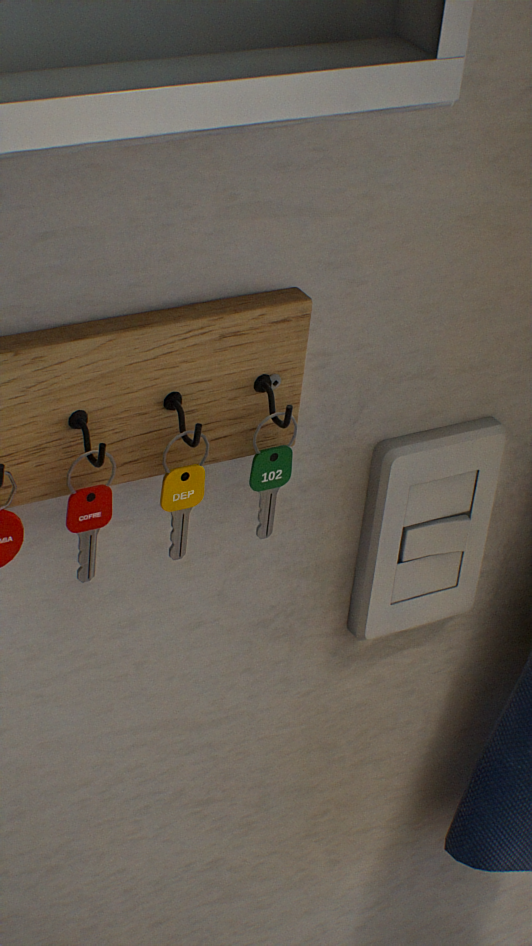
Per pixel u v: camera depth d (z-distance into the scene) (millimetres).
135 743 961
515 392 977
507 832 1083
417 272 897
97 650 913
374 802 1094
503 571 1047
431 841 1145
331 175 839
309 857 1088
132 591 905
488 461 973
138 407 827
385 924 1165
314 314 876
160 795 992
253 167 814
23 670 894
